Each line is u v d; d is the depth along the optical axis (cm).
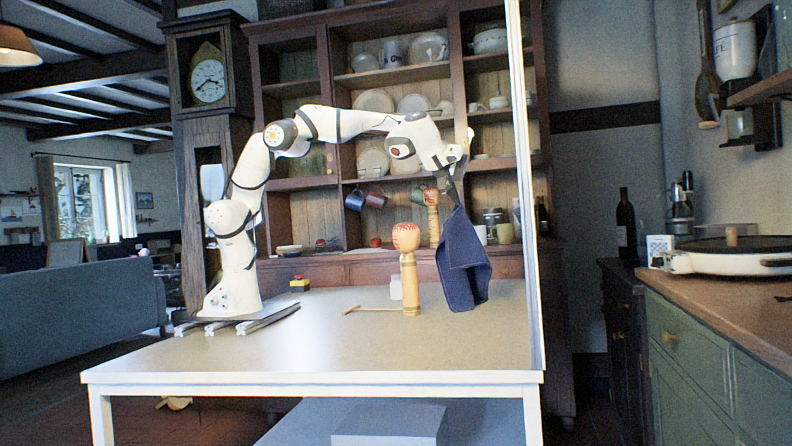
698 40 209.2
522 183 105.4
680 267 123.0
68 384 383.0
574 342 285.0
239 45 305.3
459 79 260.9
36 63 334.9
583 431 240.4
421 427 167.9
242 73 306.3
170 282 722.2
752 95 121.3
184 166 333.4
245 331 159.9
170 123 693.0
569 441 231.7
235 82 297.8
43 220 745.1
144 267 499.5
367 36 296.4
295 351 135.6
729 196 190.0
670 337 118.0
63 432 289.7
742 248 112.4
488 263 168.0
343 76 277.1
